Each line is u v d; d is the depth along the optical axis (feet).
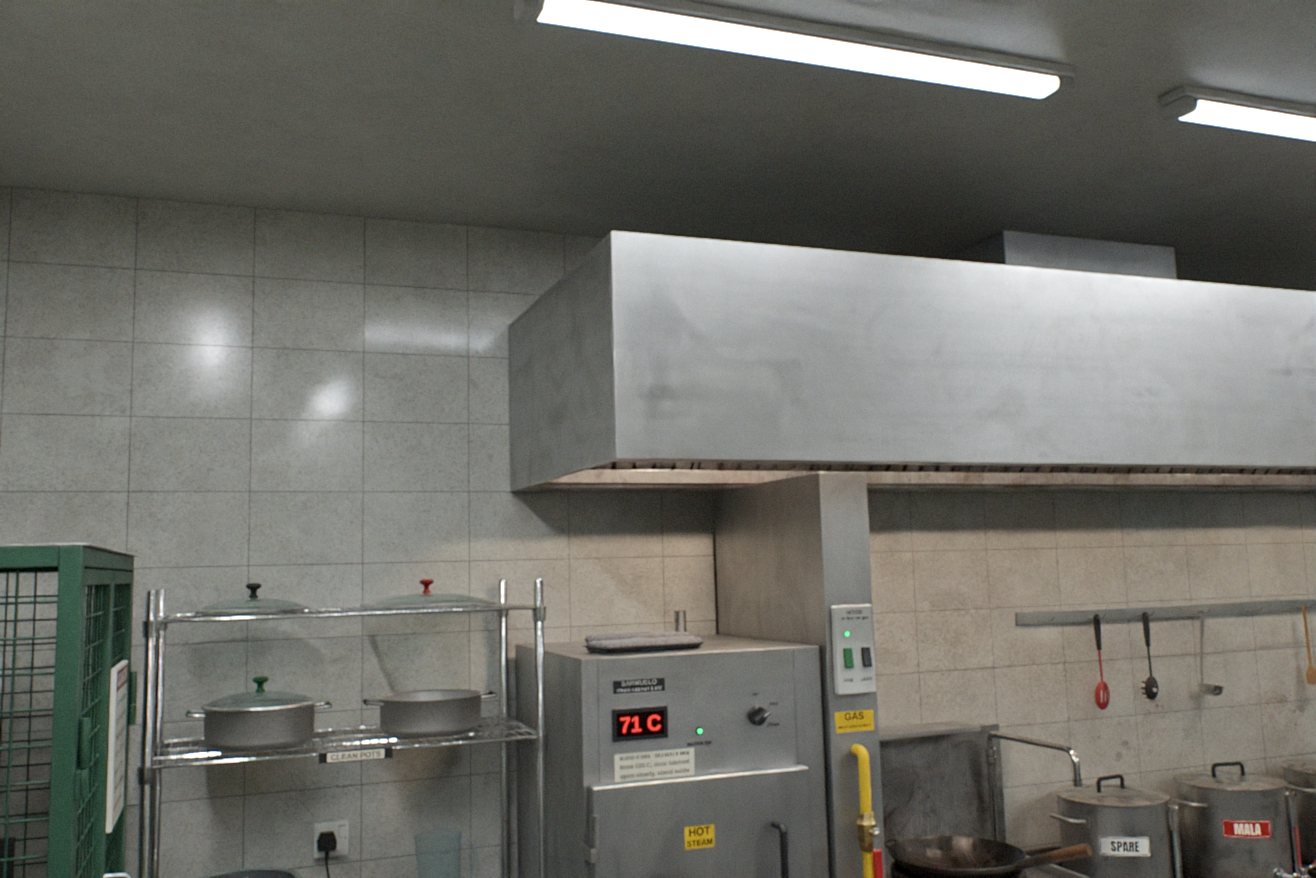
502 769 10.288
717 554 11.298
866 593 9.390
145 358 9.761
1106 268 11.955
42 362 9.472
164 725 9.460
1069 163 9.649
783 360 8.338
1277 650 13.971
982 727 12.140
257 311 10.142
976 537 12.592
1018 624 12.600
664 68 7.614
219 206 10.138
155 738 9.306
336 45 7.164
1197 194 10.568
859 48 7.125
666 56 7.436
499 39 7.139
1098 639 12.780
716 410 8.093
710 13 6.747
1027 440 9.041
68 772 5.173
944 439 8.759
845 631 9.177
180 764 8.161
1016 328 9.141
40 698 9.162
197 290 9.982
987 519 12.675
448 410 10.649
